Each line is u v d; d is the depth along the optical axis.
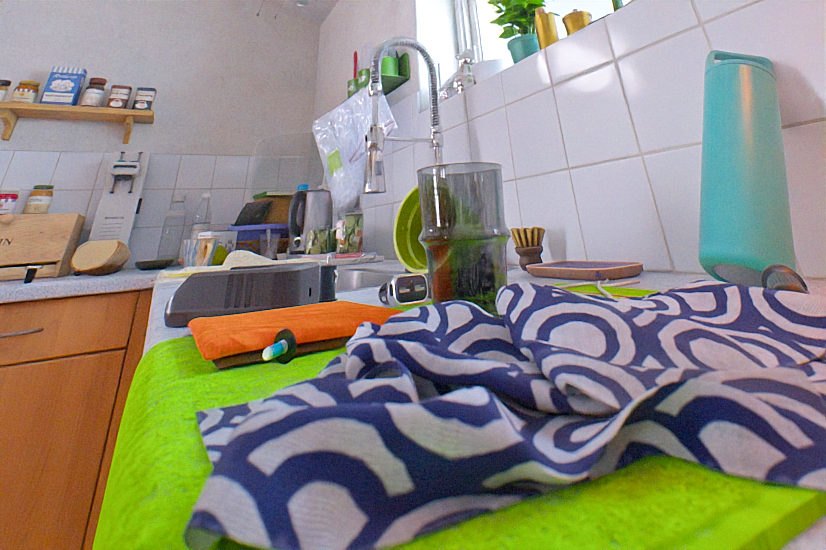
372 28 1.853
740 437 0.122
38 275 1.459
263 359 0.252
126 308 1.310
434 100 1.058
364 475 0.107
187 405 0.192
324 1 2.474
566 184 0.768
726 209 0.390
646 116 0.658
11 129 1.783
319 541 0.095
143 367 0.286
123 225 1.729
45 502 1.086
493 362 0.168
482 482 0.111
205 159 2.086
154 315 0.521
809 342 0.197
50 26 2.030
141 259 1.815
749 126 0.436
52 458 1.122
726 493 0.110
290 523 0.096
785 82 0.511
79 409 1.179
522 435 0.136
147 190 1.926
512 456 0.112
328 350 0.272
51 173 1.798
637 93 0.679
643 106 0.666
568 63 0.817
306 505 0.100
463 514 0.106
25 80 1.805
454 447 0.112
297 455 0.108
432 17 1.518
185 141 2.088
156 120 2.068
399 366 0.152
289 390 0.151
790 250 0.364
